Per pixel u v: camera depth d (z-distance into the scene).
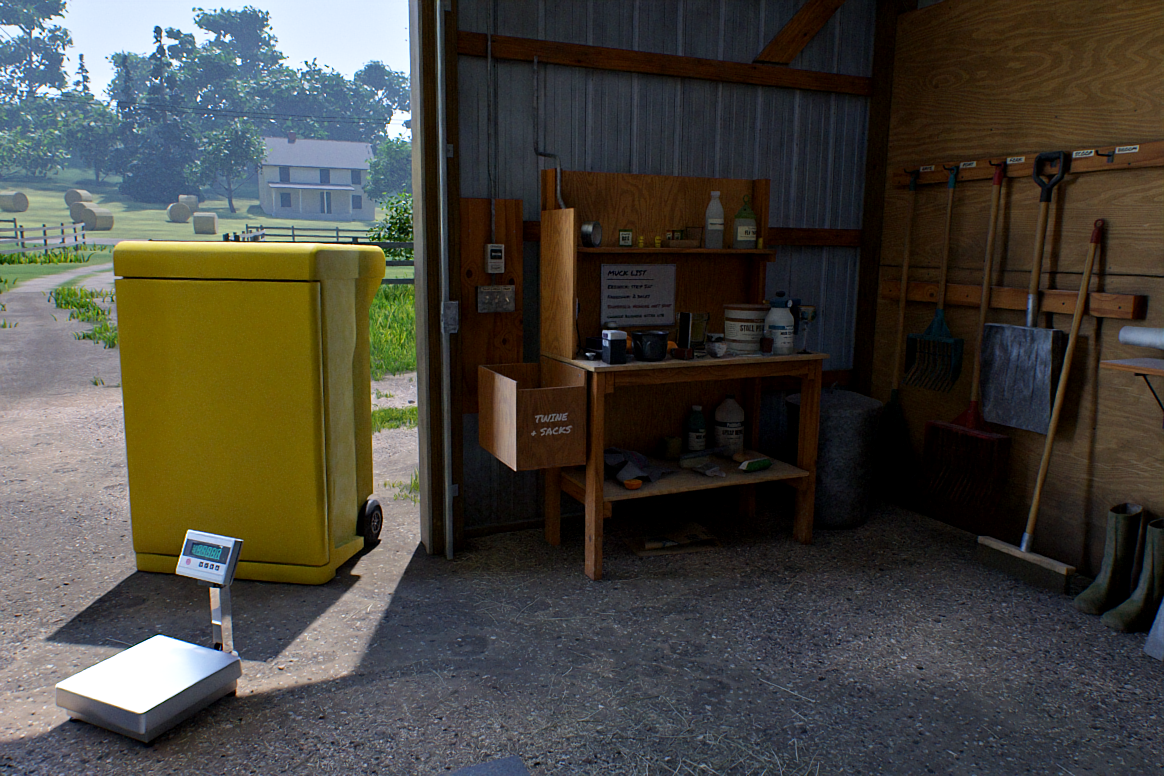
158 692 2.278
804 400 3.718
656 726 2.352
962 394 3.945
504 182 3.668
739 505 4.224
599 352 3.366
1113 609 3.021
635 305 3.806
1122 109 3.194
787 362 3.572
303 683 2.558
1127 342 3.072
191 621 2.963
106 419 6.243
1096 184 3.303
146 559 3.368
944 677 2.638
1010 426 3.721
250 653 2.739
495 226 3.602
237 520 3.276
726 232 3.950
